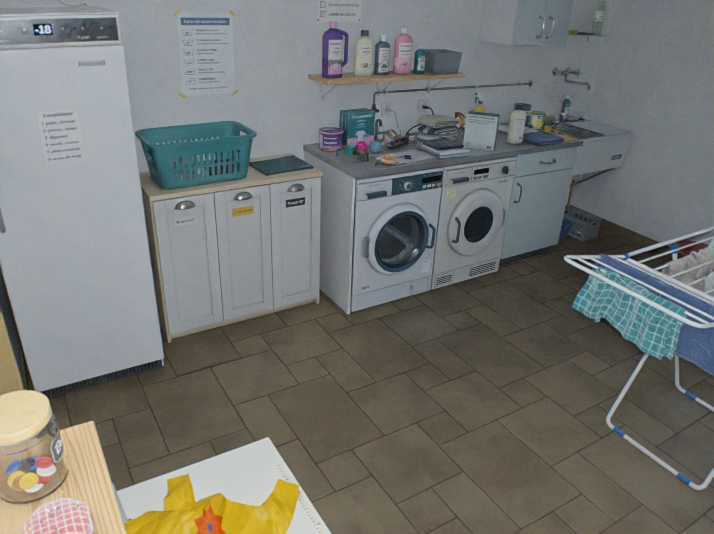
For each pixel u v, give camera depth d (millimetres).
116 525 638
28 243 2278
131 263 2544
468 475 2380
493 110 4235
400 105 3786
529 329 3419
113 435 2491
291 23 3176
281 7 3110
